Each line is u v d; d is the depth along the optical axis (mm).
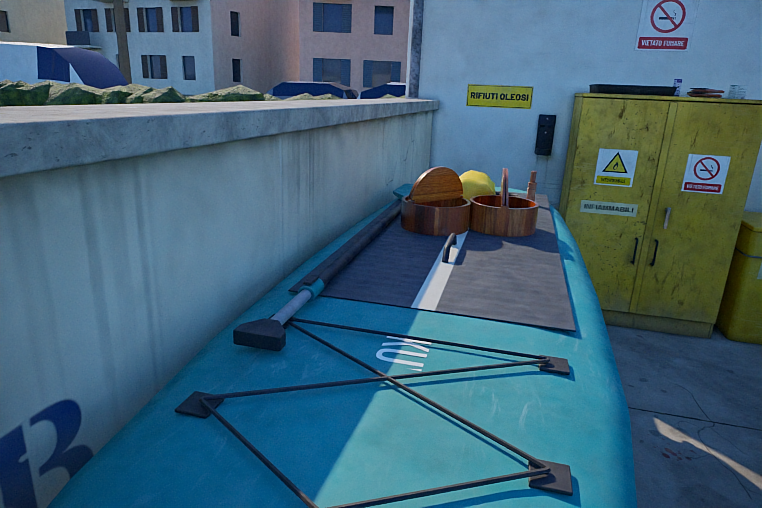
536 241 1647
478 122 3494
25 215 659
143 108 978
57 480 757
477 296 1184
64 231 719
